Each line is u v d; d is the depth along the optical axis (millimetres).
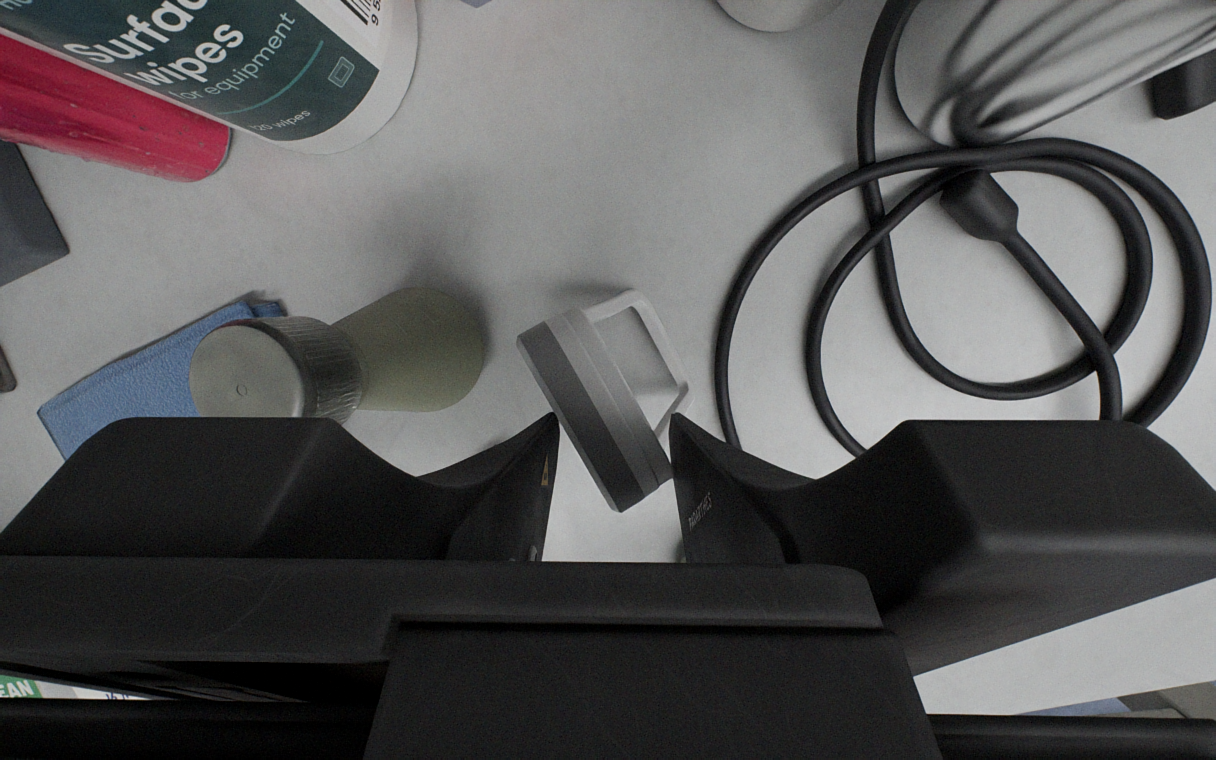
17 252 223
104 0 110
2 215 220
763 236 201
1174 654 215
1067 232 188
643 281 210
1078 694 224
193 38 128
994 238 181
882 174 179
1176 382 188
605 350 125
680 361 210
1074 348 195
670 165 200
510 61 199
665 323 213
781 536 60
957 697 231
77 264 242
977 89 145
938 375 198
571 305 216
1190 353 186
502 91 202
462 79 203
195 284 236
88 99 163
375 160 214
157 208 231
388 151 213
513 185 209
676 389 218
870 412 210
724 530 86
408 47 193
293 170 219
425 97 206
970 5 134
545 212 210
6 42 141
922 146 188
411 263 221
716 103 193
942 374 197
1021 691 227
